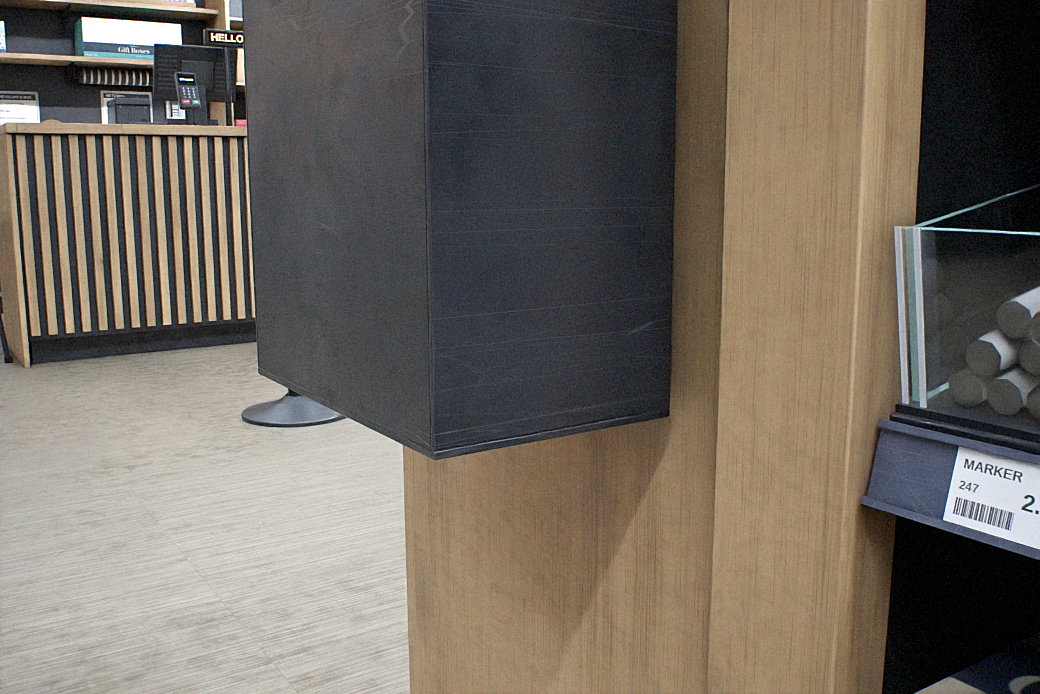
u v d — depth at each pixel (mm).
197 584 1599
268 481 2165
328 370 471
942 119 369
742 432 404
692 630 472
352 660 1342
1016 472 319
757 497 400
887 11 338
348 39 415
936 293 382
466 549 660
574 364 419
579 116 402
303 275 487
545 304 406
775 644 399
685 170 445
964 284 393
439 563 696
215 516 1933
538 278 402
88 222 3611
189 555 1726
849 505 365
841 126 347
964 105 376
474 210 379
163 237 3757
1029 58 400
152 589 1577
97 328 3683
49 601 1526
